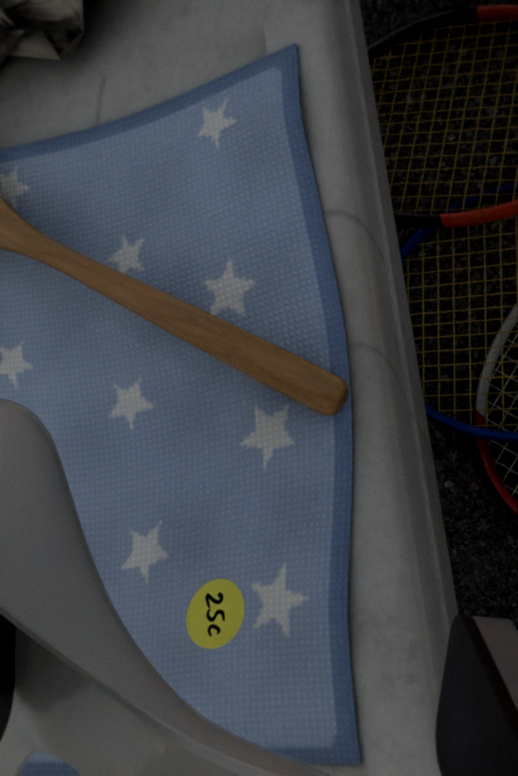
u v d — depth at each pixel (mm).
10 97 359
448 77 1067
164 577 303
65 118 346
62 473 121
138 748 125
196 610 297
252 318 300
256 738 282
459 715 120
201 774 129
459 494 1006
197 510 300
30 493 115
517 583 969
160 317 298
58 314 336
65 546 116
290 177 299
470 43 1060
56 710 128
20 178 350
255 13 314
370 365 284
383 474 277
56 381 332
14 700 133
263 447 293
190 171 317
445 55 1047
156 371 314
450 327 1032
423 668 268
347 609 274
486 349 976
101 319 327
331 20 309
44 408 333
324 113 300
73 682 125
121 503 314
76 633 111
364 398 282
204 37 322
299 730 276
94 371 325
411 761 263
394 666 268
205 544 297
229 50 317
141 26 335
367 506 277
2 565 109
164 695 114
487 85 1045
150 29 333
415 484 287
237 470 296
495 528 985
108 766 127
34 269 343
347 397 281
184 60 325
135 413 316
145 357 317
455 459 1012
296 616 281
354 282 289
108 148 333
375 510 276
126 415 317
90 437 323
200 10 324
